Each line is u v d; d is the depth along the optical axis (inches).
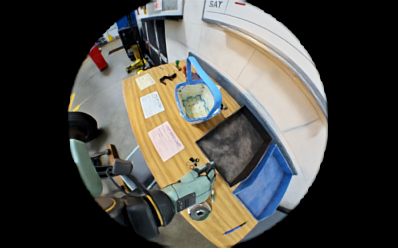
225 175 11.60
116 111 48.23
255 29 6.91
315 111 5.90
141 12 30.42
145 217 2.14
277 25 4.36
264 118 14.61
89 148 32.67
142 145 11.76
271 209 7.85
